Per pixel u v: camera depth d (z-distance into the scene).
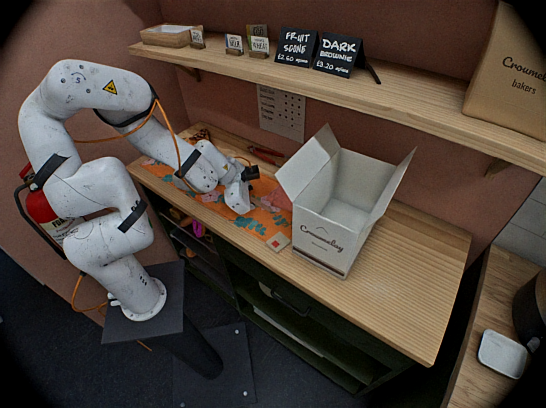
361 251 0.764
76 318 1.532
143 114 0.544
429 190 0.801
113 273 0.542
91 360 1.359
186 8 0.947
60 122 0.475
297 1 0.697
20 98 0.771
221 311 1.555
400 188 0.865
